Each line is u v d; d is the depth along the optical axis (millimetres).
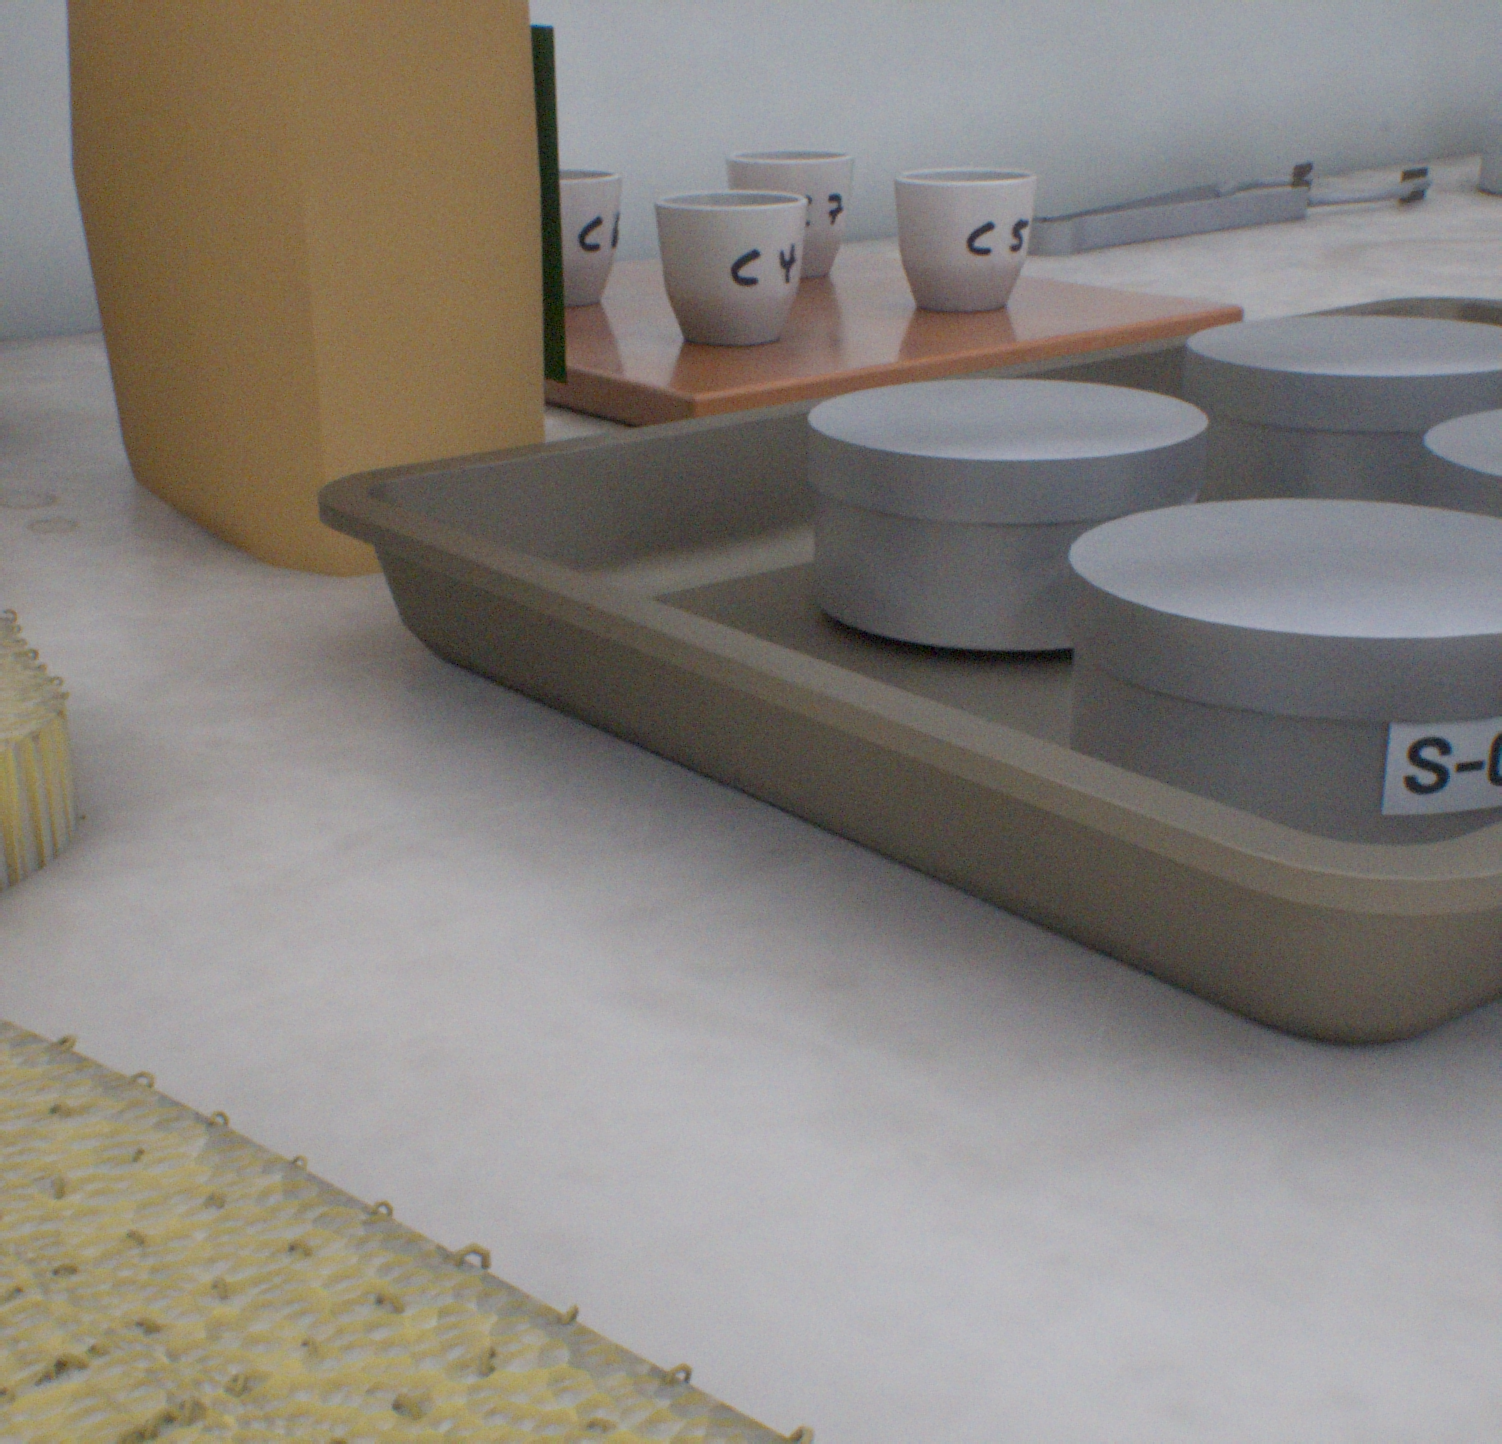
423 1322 164
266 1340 163
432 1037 245
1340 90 1073
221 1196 180
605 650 321
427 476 382
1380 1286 199
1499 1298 198
